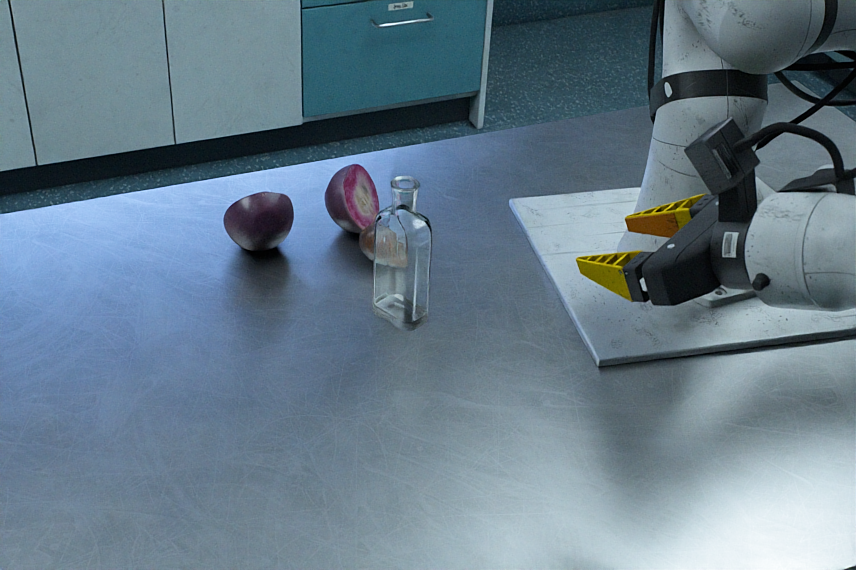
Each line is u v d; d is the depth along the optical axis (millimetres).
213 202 1450
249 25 3026
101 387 1171
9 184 3078
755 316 1298
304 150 3348
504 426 1153
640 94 3725
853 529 1067
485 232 1425
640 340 1255
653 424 1166
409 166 1542
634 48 3996
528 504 1072
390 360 1225
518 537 1040
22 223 1394
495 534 1041
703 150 883
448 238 1411
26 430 1118
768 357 1258
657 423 1167
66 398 1156
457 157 1566
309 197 1470
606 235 1414
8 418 1130
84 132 3013
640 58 3936
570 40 4024
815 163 1597
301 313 1281
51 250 1353
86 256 1347
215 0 2952
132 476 1077
